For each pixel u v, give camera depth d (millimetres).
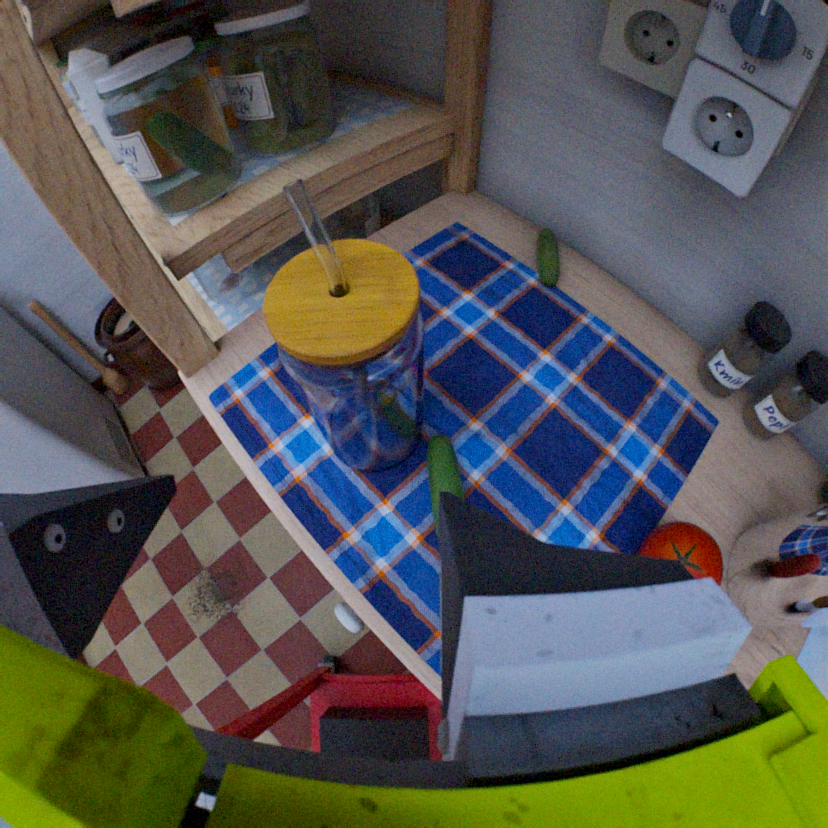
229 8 454
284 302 165
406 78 378
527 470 290
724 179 171
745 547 236
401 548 268
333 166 309
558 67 253
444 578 77
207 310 538
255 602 1023
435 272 376
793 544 184
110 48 233
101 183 169
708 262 280
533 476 287
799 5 64
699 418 303
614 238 346
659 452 291
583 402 312
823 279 196
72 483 838
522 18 235
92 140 429
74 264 947
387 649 968
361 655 962
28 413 660
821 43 70
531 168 362
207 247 280
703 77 136
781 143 147
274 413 314
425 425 307
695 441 294
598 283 371
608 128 267
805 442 285
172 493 109
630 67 189
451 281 371
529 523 272
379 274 170
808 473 275
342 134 335
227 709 882
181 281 570
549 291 364
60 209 158
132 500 89
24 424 637
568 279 373
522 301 359
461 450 297
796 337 244
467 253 388
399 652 238
